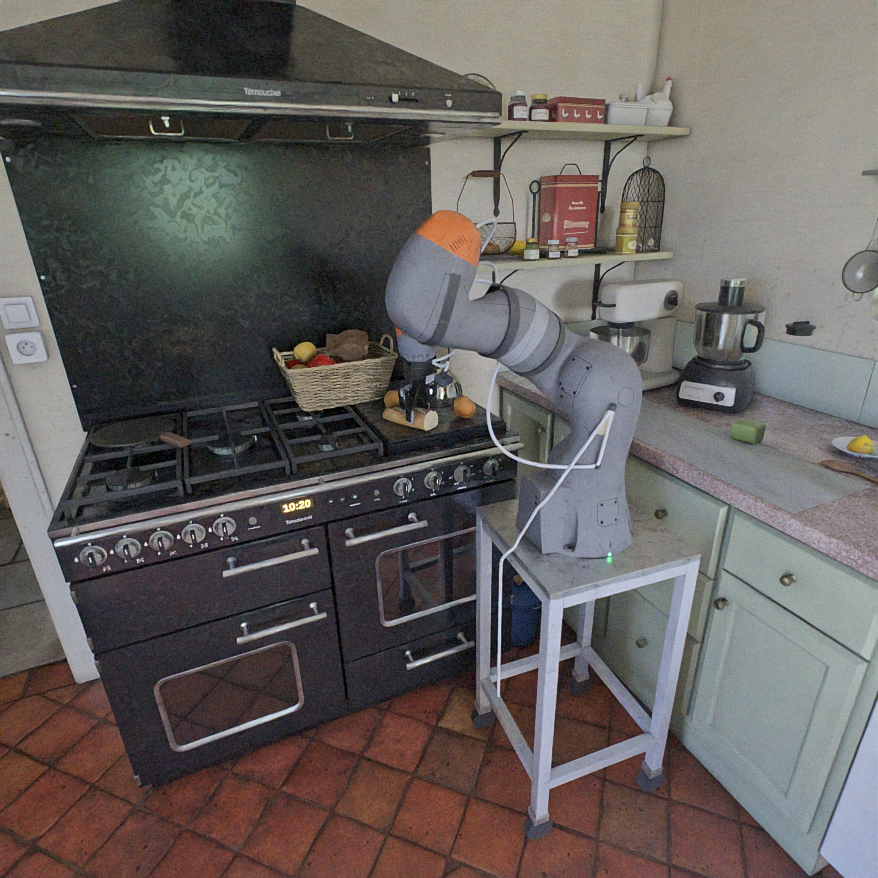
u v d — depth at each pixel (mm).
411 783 1513
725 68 1736
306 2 1486
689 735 1566
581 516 1171
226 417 1587
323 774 1542
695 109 1858
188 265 1579
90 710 1764
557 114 1709
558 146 1925
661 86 1965
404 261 904
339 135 1444
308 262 1710
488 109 1288
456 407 1505
